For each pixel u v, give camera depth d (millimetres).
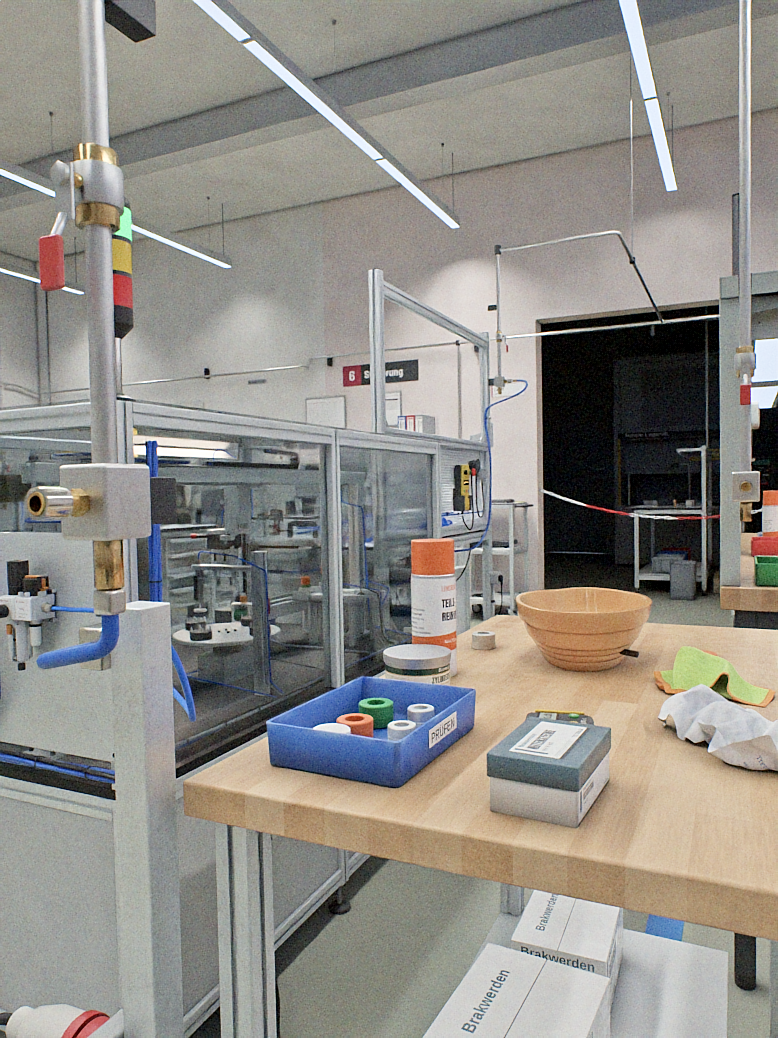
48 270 546
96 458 588
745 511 1479
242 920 710
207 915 1479
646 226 6041
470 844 587
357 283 7161
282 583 3146
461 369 6759
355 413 7231
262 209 7466
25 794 1387
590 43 4260
